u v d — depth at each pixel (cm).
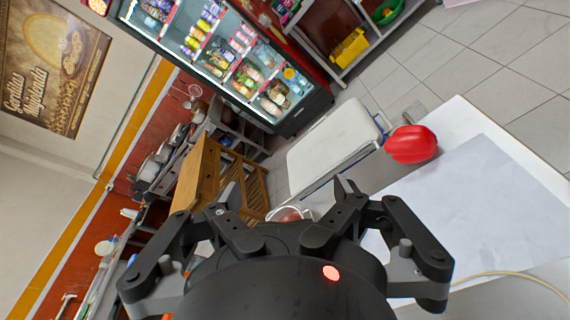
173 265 10.6
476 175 37.1
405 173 46.7
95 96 267.5
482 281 30.8
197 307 5.3
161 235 11.7
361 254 9.4
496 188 34.3
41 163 314.2
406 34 197.7
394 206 12.6
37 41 221.4
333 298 5.1
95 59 238.9
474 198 35.9
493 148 37.0
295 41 245.1
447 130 44.2
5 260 245.1
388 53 204.4
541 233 28.7
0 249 247.1
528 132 102.5
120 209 356.6
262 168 261.9
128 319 288.3
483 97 124.7
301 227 11.6
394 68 189.4
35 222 279.8
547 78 106.2
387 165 50.9
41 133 295.2
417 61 173.6
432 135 41.7
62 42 224.6
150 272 9.3
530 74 112.3
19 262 251.6
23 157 304.0
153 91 269.4
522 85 112.9
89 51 232.9
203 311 5.1
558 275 26.1
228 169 253.5
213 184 179.9
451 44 157.0
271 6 202.2
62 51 230.0
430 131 41.8
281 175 245.1
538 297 26.5
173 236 11.5
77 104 271.4
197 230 13.6
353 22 237.0
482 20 147.1
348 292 5.4
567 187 28.8
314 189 89.4
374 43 200.0
